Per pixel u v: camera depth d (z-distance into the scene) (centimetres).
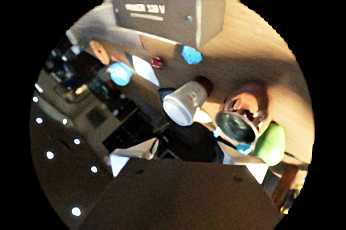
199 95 29.2
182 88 29.8
